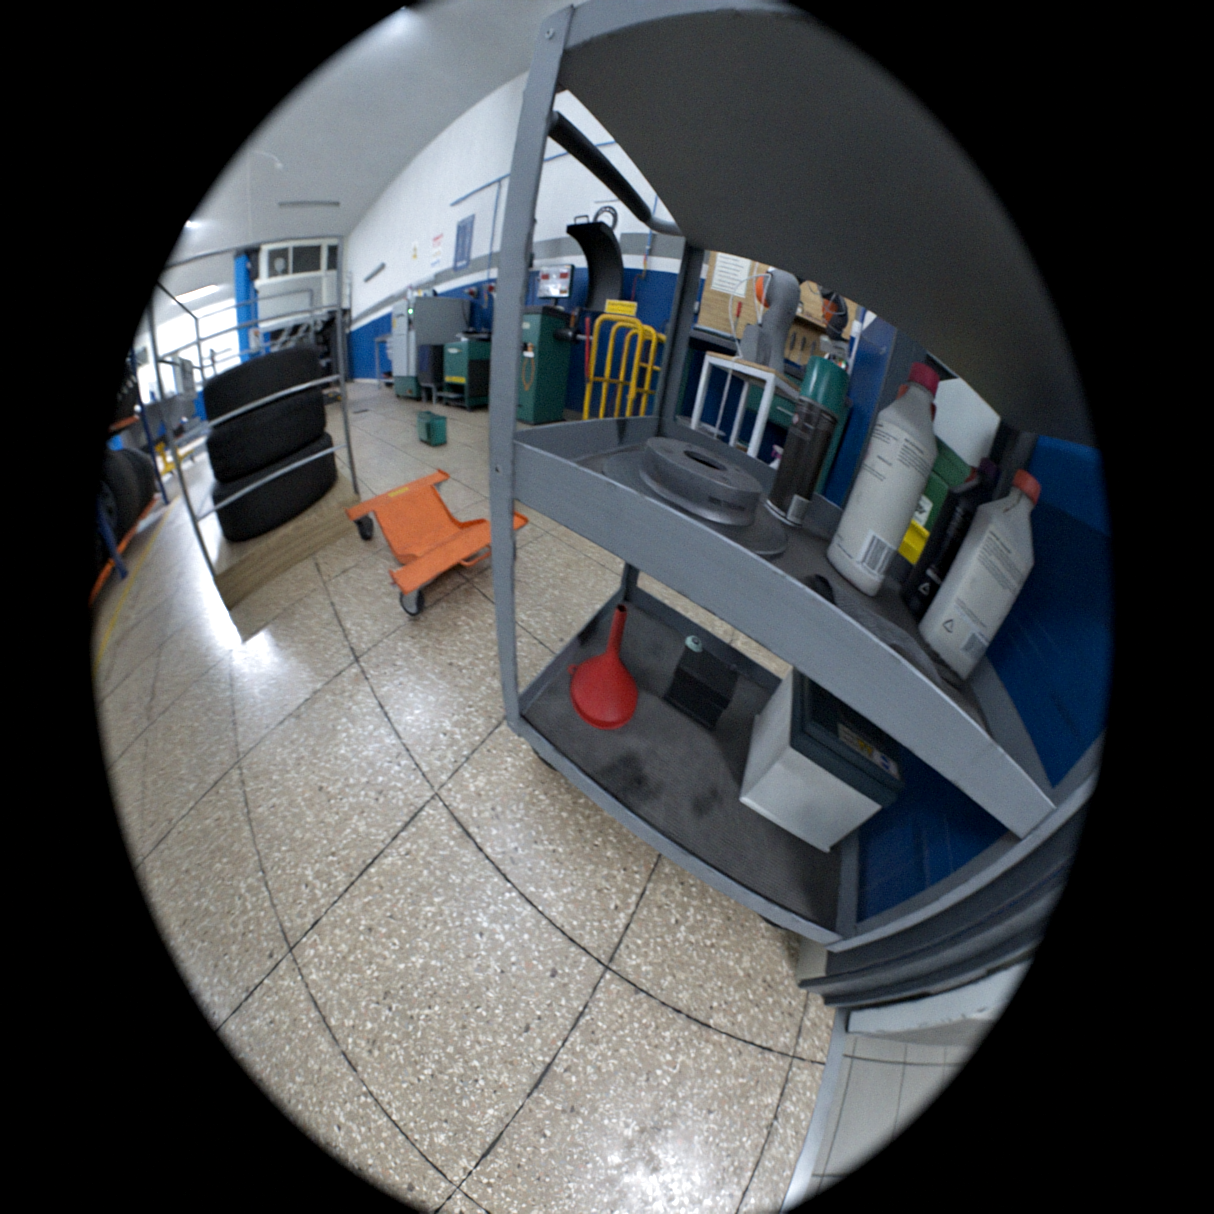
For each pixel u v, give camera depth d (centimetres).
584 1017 26.4
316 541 80.0
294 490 67.8
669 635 66.7
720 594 17.5
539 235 220.8
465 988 25.7
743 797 41.2
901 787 24.2
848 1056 15.3
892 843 27.3
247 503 52.2
